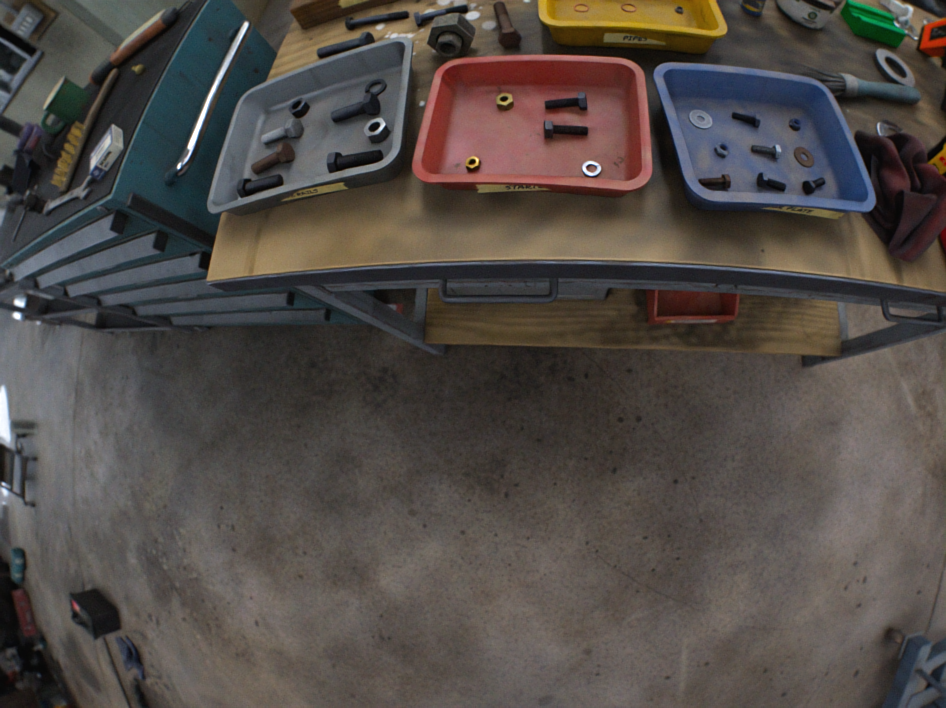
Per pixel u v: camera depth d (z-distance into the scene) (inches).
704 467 40.14
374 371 51.64
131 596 60.13
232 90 21.63
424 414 49.18
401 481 48.72
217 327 60.23
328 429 52.20
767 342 32.57
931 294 9.20
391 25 17.40
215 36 18.63
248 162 17.84
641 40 12.96
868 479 33.35
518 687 41.02
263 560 52.28
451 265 14.37
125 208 16.19
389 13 17.03
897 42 9.46
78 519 68.36
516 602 43.09
